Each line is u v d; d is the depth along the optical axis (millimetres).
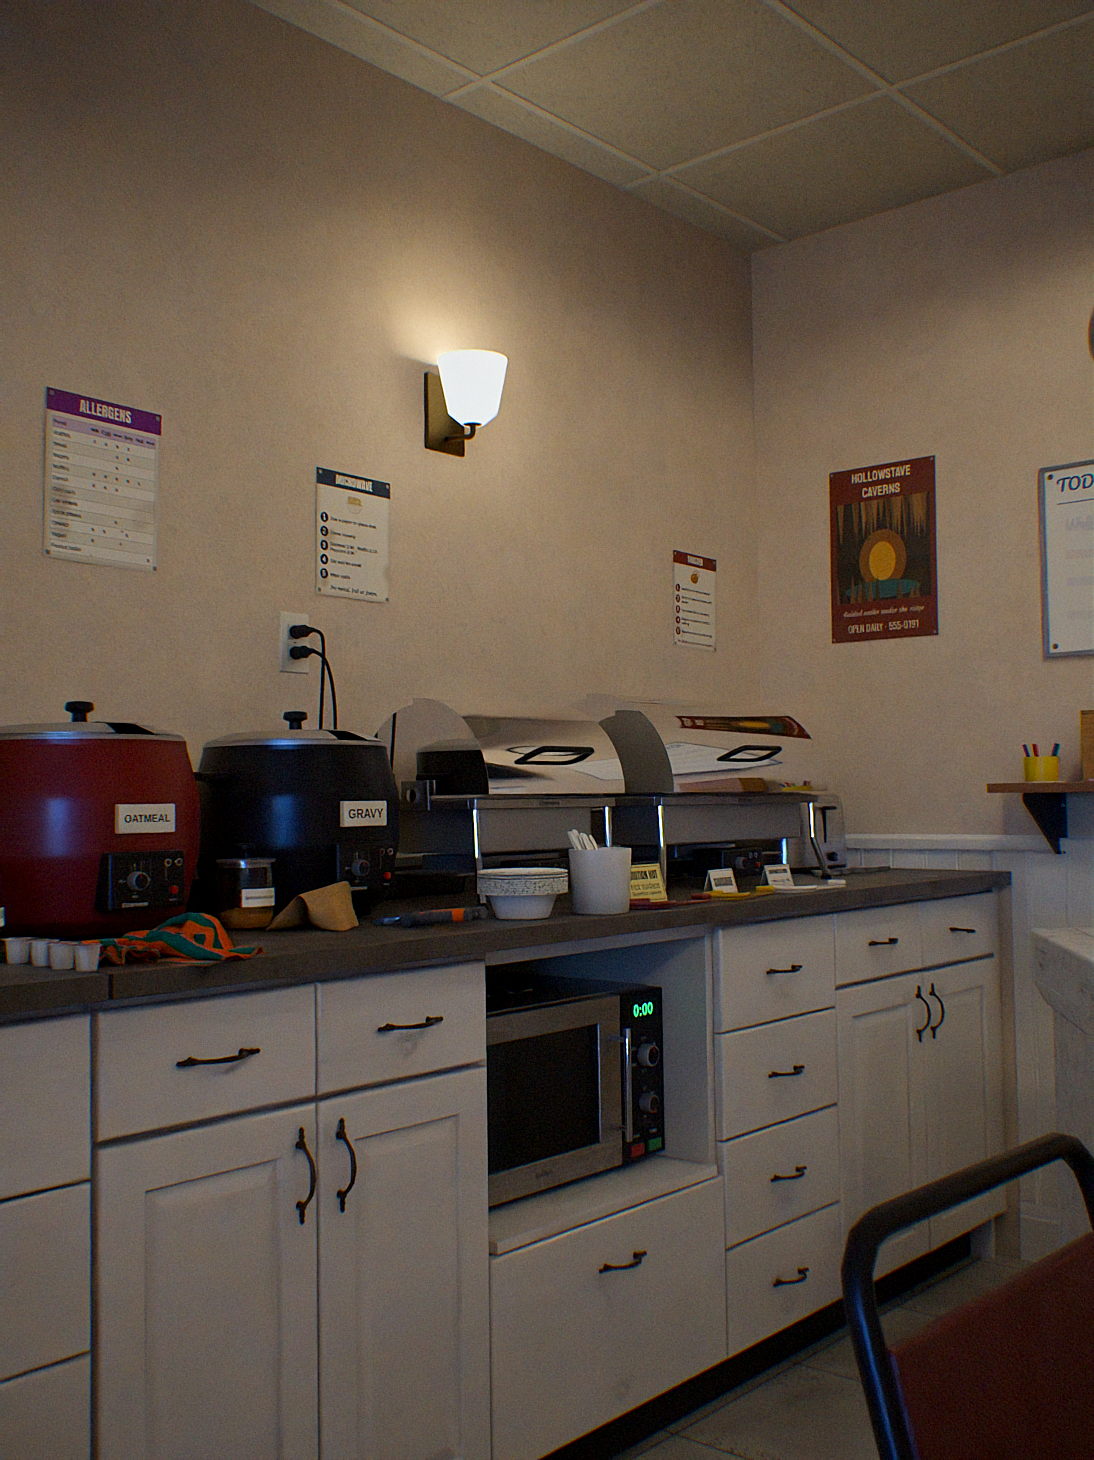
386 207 2935
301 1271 1832
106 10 2458
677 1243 2432
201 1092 1730
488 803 2492
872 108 3142
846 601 3744
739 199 3610
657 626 3575
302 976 1879
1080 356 3358
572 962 2765
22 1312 1548
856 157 3382
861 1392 2646
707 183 3513
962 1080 3264
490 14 2744
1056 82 3039
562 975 2780
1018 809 3430
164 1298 1681
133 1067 1661
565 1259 2215
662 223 3660
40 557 2325
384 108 2942
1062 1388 944
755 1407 2588
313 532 2756
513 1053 2311
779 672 3877
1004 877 3405
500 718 2578
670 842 2853
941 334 3590
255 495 2656
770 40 2853
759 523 3930
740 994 2604
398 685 2907
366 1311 1914
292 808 2240
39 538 2325
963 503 3541
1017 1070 3412
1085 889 3316
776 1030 2689
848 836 3723
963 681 3530
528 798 2572
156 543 2487
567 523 3329
